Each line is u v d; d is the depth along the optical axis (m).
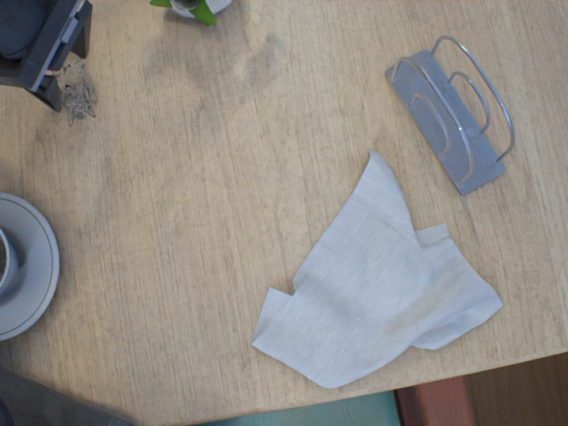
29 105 0.748
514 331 0.703
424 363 0.698
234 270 0.715
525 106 0.745
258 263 0.717
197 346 0.702
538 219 0.723
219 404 0.692
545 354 0.700
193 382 0.696
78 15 0.632
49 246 0.702
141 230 0.723
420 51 0.752
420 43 0.758
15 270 0.683
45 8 0.615
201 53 0.757
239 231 0.722
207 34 0.760
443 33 0.760
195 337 0.704
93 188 0.731
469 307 0.696
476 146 0.733
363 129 0.741
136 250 0.719
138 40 0.760
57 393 0.658
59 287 0.713
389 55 0.755
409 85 0.745
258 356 0.700
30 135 0.741
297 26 0.762
